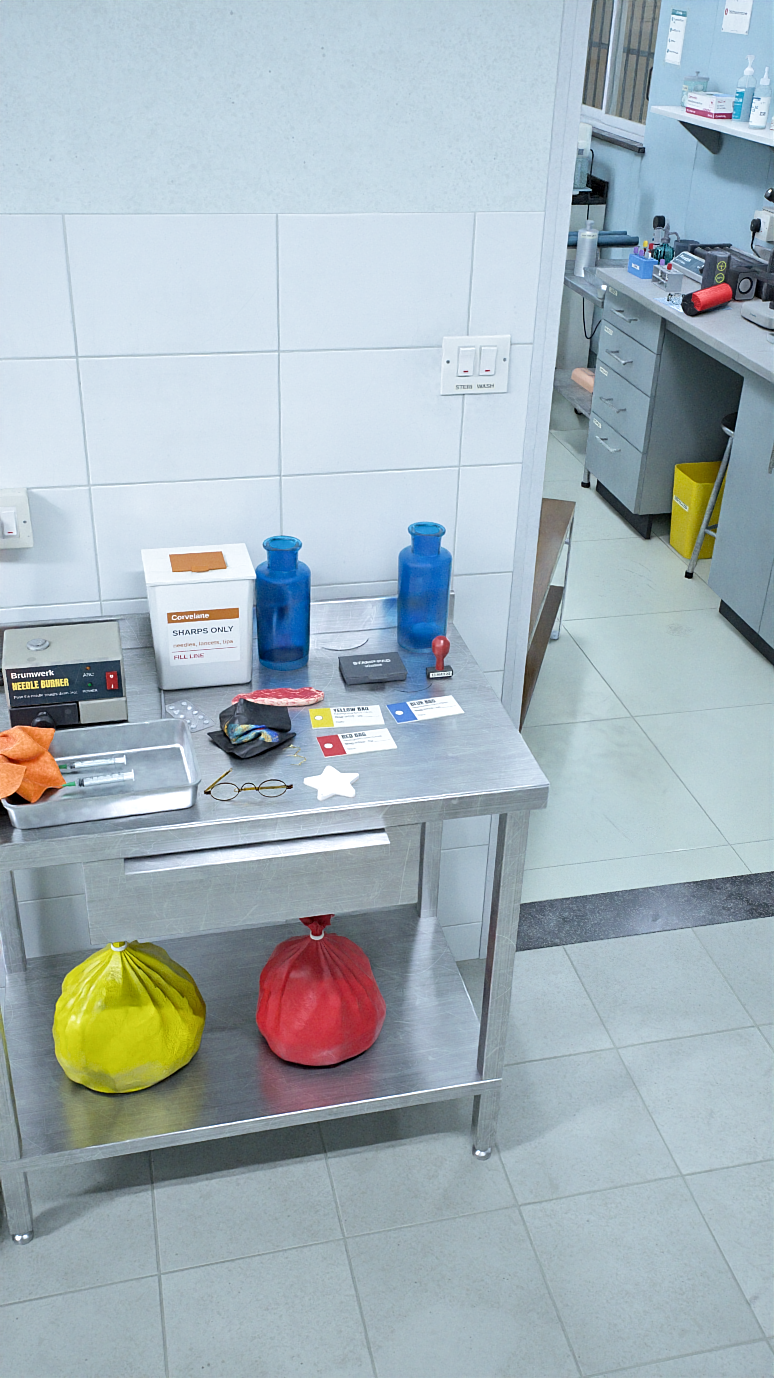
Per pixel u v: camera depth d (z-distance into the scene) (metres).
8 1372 1.881
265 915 1.802
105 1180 2.169
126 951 2.026
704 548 4.489
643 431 4.450
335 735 1.883
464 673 2.064
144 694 1.973
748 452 3.757
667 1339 1.957
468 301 1.963
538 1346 1.939
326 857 1.732
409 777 1.796
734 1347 1.950
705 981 2.638
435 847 2.394
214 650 1.962
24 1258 2.040
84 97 1.710
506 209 1.912
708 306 4.045
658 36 5.378
